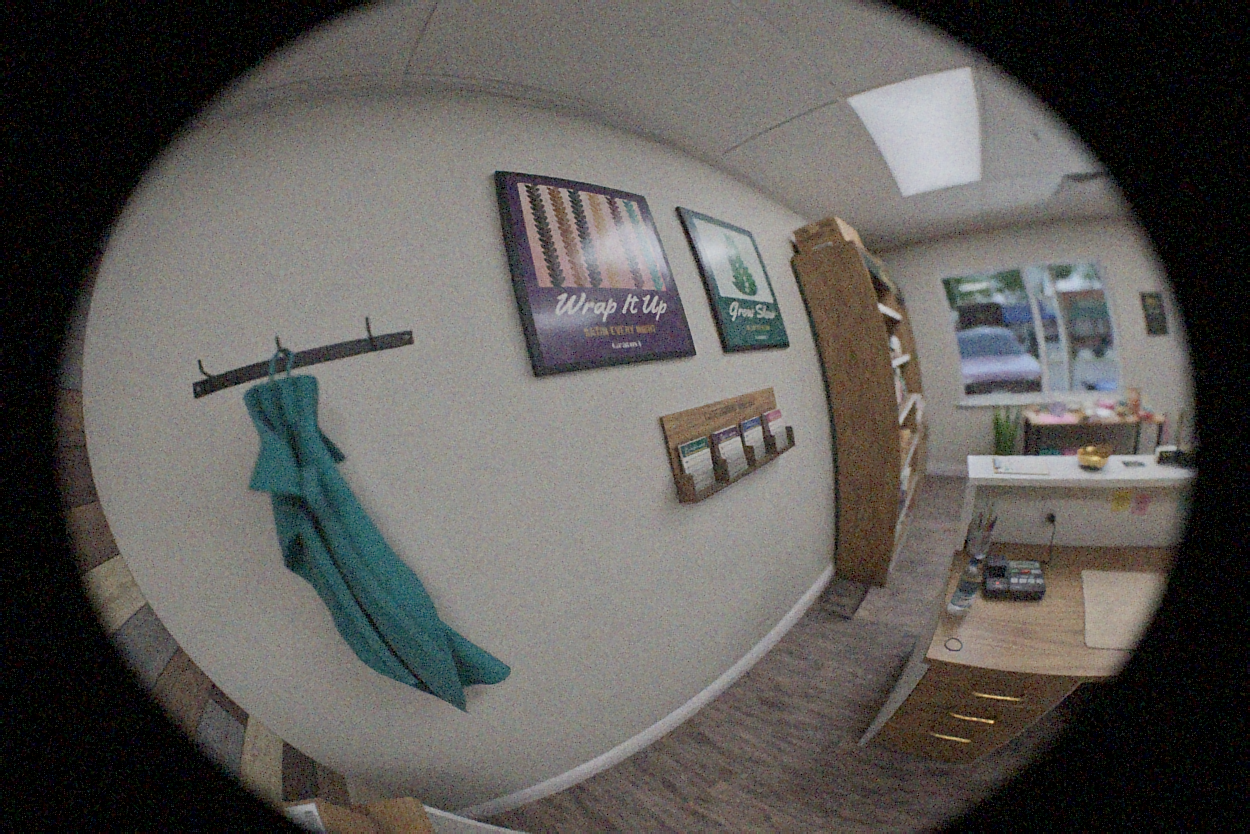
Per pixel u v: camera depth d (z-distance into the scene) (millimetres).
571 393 647
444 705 427
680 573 821
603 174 691
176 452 205
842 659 951
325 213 331
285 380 288
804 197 1308
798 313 1286
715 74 436
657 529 772
